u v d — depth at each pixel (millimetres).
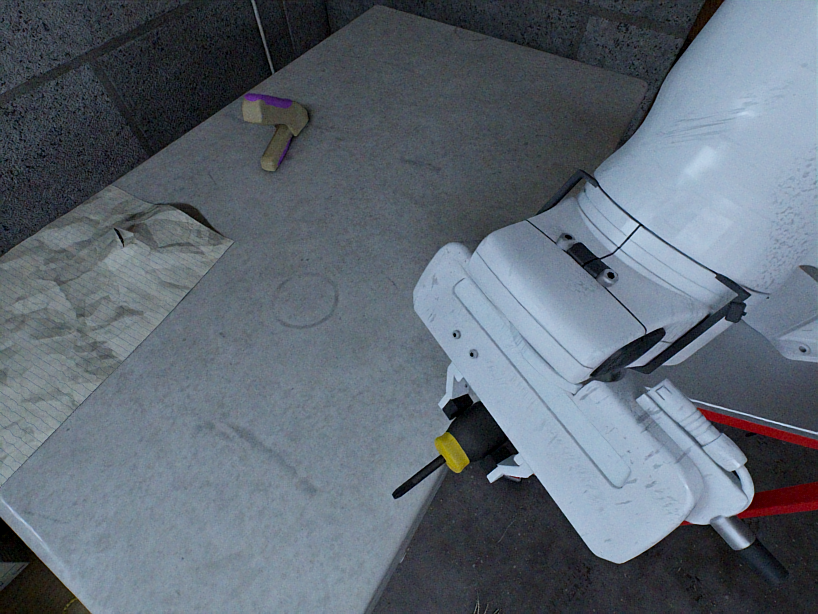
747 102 124
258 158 606
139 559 334
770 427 486
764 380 498
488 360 249
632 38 752
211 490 362
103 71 696
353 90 702
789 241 138
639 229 152
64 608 796
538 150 614
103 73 697
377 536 342
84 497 359
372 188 570
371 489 362
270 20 925
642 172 153
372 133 638
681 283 150
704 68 135
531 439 232
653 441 183
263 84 713
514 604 1001
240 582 325
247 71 934
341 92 699
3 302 468
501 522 1097
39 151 669
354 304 467
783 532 1083
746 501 170
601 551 207
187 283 479
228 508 354
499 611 991
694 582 1025
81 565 332
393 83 714
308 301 469
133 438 386
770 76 120
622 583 1024
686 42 736
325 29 1079
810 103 115
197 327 451
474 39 797
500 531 1086
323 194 564
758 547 169
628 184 156
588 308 138
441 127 645
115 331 448
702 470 181
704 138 136
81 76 672
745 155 129
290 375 420
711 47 135
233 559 334
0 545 819
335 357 431
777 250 140
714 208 138
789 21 116
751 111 124
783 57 117
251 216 542
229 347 438
